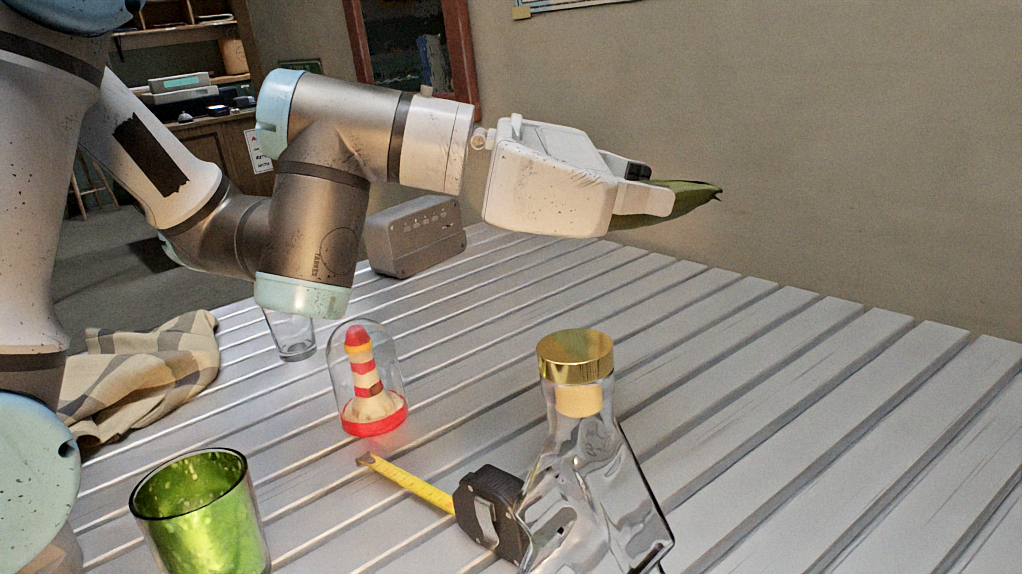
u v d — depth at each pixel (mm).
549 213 382
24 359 300
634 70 900
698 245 908
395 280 907
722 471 487
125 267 3990
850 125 697
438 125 437
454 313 783
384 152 439
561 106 1035
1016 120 583
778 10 719
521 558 405
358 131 434
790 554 397
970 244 643
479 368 652
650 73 881
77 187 5288
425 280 893
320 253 432
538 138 484
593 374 242
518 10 1040
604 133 981
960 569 387
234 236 459
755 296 729
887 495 435
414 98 446
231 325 828
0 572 293
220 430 602
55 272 4069
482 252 971
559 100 1035
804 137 741
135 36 5711
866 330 631
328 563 434
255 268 455
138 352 736
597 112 979
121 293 3549
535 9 1010
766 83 756
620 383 596
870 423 513
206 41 6048
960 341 596
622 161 512
